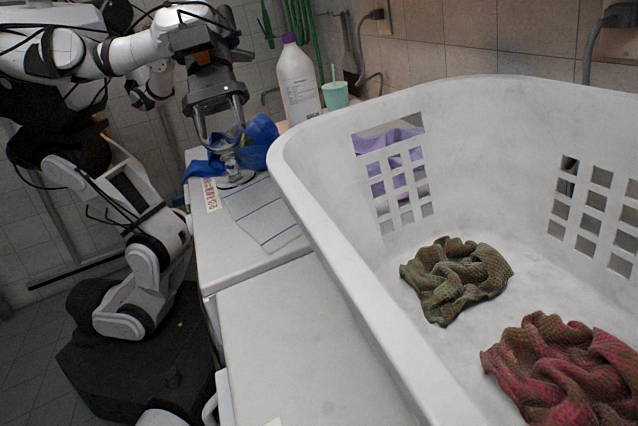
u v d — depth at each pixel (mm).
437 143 521
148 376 1166
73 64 695
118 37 753
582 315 388
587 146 399
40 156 1047
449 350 378
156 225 1073
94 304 1278
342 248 233
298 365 396
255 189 772
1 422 1310
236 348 429
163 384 1086
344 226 471
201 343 1215
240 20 1852
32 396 1376
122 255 1897
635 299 375
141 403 1091
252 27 1883
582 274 421
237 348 429
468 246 476
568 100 412
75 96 939
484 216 526
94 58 723
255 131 933
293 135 429
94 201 1034
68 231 1819
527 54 640
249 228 644
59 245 1821
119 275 1919
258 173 841
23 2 991
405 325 175
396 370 159
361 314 188
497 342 377
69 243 1783
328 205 454
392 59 1061
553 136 433
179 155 1920
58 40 689
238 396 377
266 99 2014
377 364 382
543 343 347
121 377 1182
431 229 533
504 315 403
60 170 997
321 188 450
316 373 384
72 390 1364
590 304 398
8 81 866
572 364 320
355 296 196
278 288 504
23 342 1624
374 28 1104
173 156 1910
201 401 1084
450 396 144
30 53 696
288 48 941
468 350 374
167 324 1343
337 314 447
